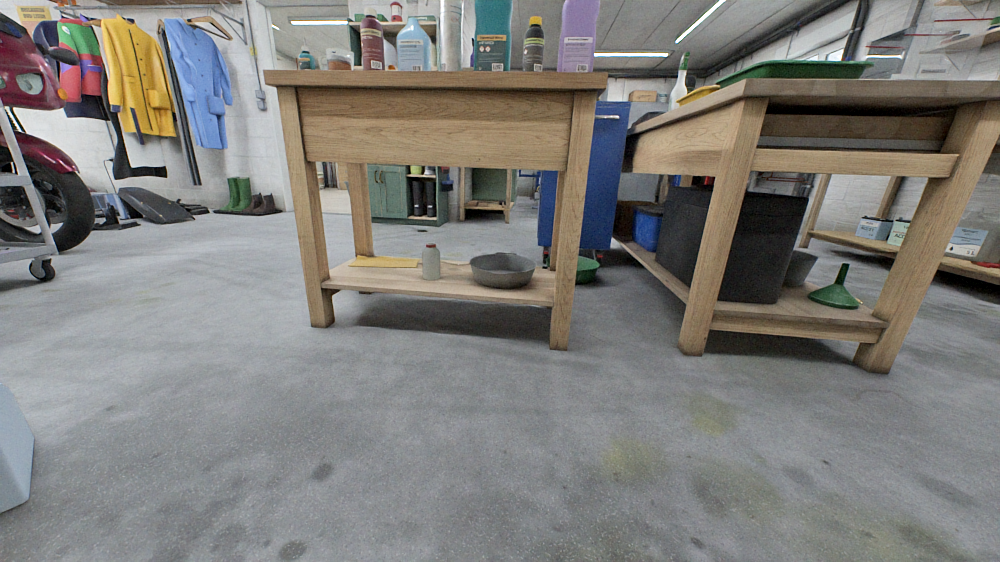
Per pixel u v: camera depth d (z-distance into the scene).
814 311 1.094
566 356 1.107
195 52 3.109
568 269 1.050
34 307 1.308
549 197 2.007
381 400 0.870
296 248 2.312
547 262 1.851
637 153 1.869
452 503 0.613
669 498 0.638
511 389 0.932
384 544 0.543
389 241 2.620
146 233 2.578
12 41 1.780
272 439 0.737
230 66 3.437
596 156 1.907
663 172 1.467
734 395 0.943
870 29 3.080
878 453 0.762
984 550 0.569
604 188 1.954
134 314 1.282
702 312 1.089
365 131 1.009
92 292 1.467
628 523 0.590
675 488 0.658
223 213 3.565
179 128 3.342
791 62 0.886
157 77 3.376
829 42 3.641
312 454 0.703
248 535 0.549
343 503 0.605
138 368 0.962
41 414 0.783
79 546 0.525
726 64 5.291
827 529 0.593
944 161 0.897
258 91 3.427
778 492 0.658
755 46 4.567
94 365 0.968
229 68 3.444
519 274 1.164
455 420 0.811
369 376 0.965
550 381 0.974
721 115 1.031
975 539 0.586
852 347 1.239
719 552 0.550
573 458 0.717
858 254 2.789
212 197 3.905
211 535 0.547
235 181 3.678
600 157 1.906
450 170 3.481
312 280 1.174
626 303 1.570
